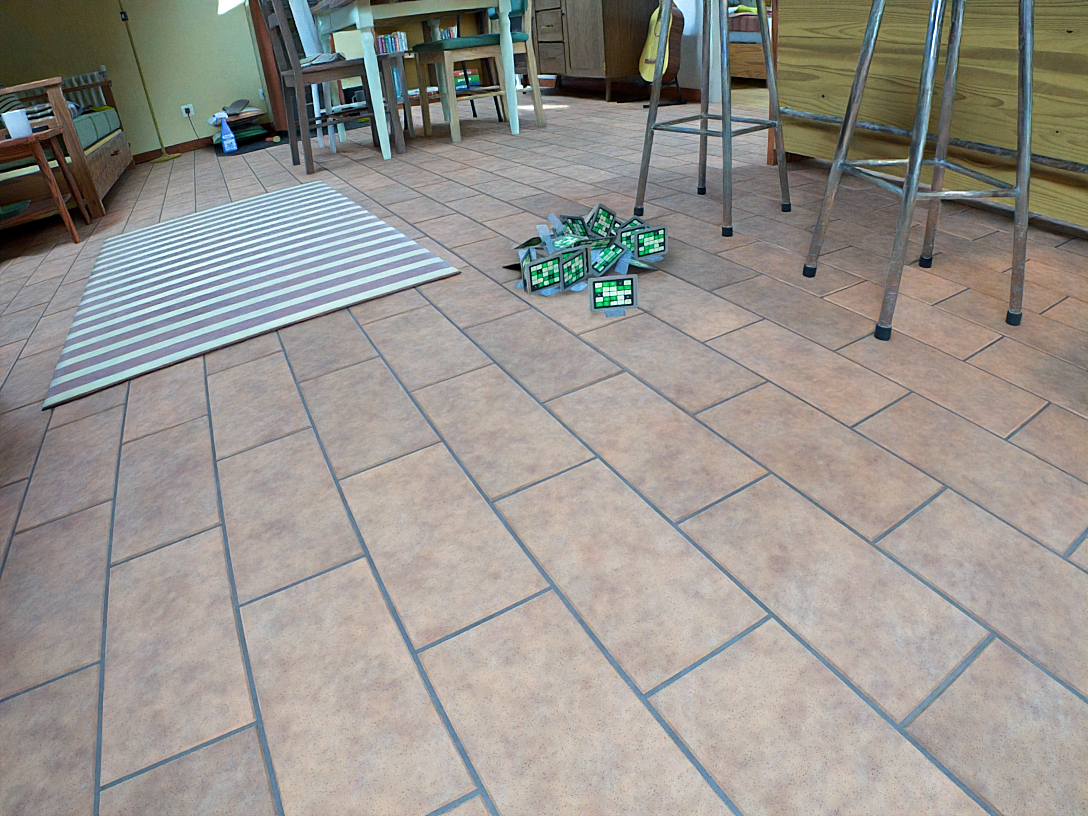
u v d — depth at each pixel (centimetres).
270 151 352.0
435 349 106.1
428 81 498.4
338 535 68.9
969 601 53.5
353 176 246.4
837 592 56.7
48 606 60.7
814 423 80.0
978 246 132.6
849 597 56.0
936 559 58.4
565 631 56.1
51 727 48.1
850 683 48.6
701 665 51.8
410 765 45.7
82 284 164.9
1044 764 39.7
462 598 60.3
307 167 261.6
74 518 73.7
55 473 82.9
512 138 288.2
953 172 150.6
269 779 44.8
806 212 158.5
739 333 102.7
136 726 48.5
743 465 74.1
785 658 51.4
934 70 79.5
